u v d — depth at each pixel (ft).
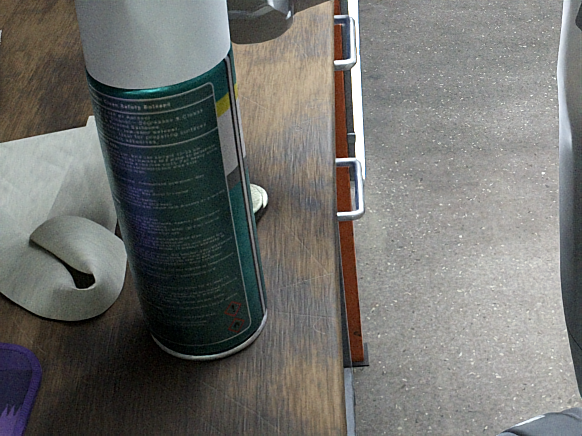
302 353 1.376
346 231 4.711
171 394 1.278
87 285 1.447
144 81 1.079
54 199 1.636
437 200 6.605
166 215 1.185
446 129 7.396
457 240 6.243
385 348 5.356
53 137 1.811
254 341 1.388
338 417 1.278
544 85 8.074
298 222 1.645
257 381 1.319
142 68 1.069
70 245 1.416
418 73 8.133
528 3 9.478
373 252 6.083
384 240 6.195
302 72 2.102
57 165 1.729
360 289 5.772
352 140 4.433
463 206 6.564
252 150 1.827
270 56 2.159
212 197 1.207
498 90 7.958
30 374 1.259
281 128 1.901
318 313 1.453
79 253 1.402
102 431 1.200
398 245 6.160
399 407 4.980
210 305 1.286
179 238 1.209
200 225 1.213
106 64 1.069
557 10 9.374
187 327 1.295
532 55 8.528
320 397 1.305
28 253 1.447
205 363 1.339
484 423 4.925
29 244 1.469
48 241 1.439
